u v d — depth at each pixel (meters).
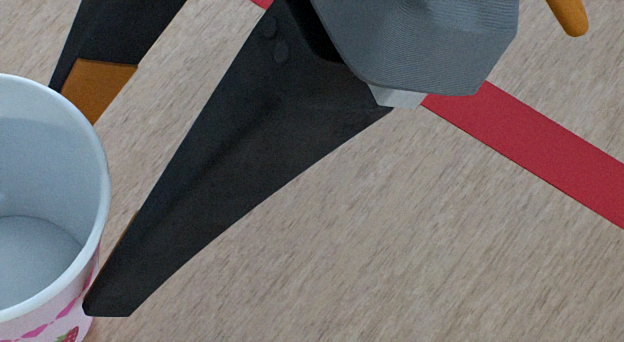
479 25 0.294
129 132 0.446
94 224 0.364
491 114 0.447
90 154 0.377
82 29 0.379
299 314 0.420
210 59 0.457
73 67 0.385
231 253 0.429
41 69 0.456
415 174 0.439
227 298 0.423
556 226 0.432
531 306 0.421
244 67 0.320
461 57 0.297
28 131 0.395
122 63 0.391
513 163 0.440
